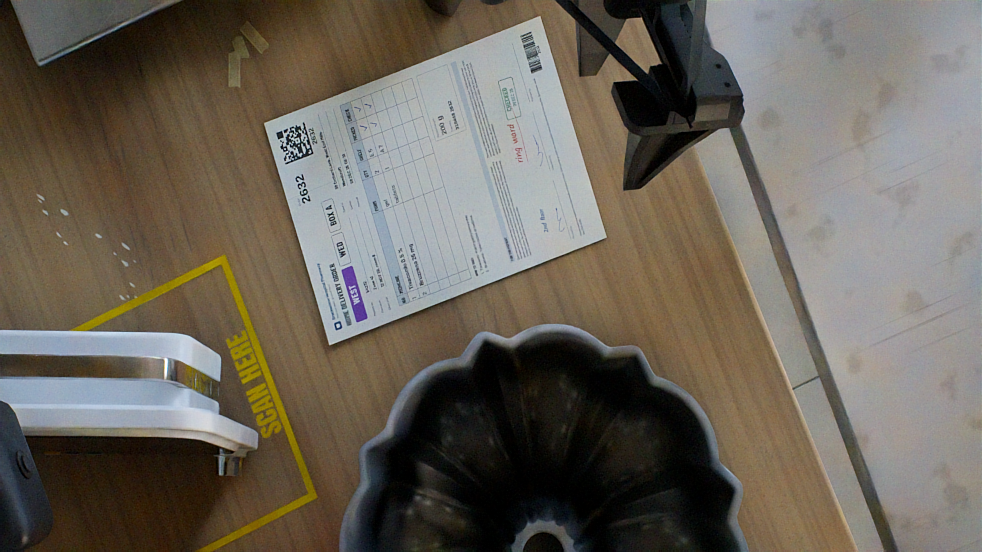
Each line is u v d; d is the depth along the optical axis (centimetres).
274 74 99.2
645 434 96.6
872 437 101.7
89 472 98.4
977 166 102.3
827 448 183.0
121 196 99.1
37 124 99.3
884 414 101.7
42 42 94.9
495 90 98.7
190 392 88.0
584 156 98.6
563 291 98.3
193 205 99.0
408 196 98.5
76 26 94.9
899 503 101.5
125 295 98.8
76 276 98.9
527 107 98.6
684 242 98.3
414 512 97.0
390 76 98.9
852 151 102.4
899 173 102.3
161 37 99.4
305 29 99.3
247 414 98.4
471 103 98.7
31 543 70.7
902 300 102.0
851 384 101.8
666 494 96.8
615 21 76.9
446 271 98.3
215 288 98.7
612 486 96.6
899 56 102.6
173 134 99.2
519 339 88.2
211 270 98.8
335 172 98.7
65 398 86.6
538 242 98.3
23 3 95.0
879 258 102.1
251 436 93.8
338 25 99.2
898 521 101.4
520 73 98.7
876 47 102.7
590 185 98.3
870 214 102.3
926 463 101.5
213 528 98.1
